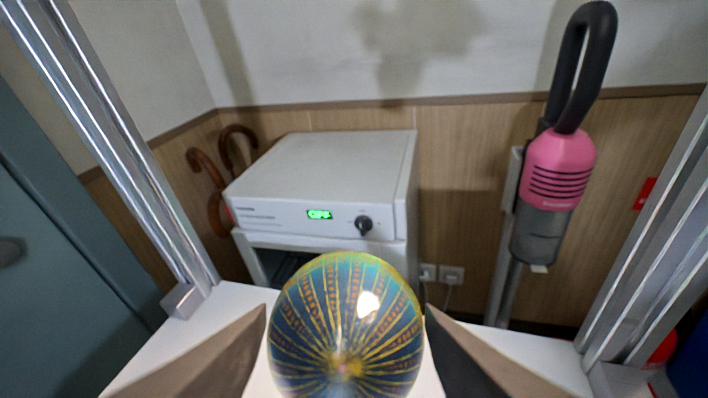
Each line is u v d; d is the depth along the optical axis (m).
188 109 0.779
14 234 0.442
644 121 0.635
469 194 0.837
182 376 0.069
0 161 0.430
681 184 0.208
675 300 0.233
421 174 0.838
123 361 0.606
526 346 0.348
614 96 0.619
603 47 0.378
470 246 0.942
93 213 0.531
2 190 0.428
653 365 0.754
